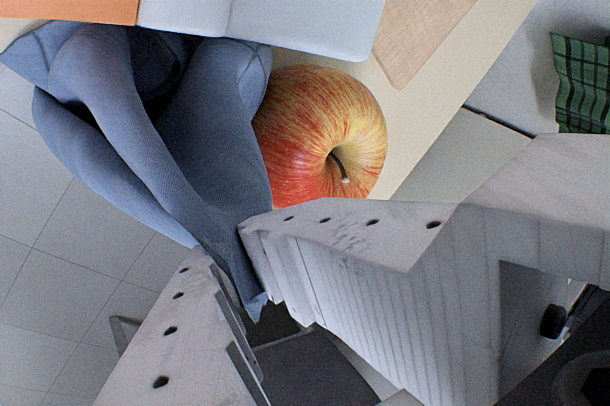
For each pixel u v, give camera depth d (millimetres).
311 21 53
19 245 844
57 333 1039
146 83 134
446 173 894
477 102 896
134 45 133
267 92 157
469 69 287
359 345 55
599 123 485
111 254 1025
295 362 1136
